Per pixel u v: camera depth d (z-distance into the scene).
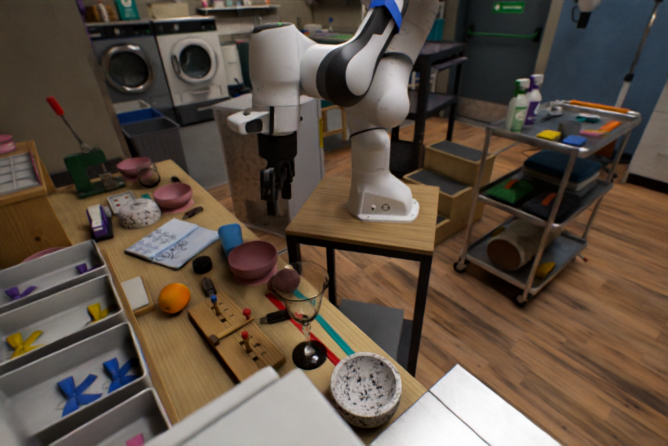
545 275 1.794
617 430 1.305
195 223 1.137
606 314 1.769
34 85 2.119
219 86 4.652
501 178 1.908
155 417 0.405
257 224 2.450
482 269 2.081
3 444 0.076
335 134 4.183
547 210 1.589
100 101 2.352
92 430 0.371
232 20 5.119
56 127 2.263
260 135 0.661
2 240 0.918
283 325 0.773
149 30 3.932
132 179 1.426
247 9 5.193
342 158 3.559
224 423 0.210
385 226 1.029
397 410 0.609
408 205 1.047
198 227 1.097
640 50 2.647
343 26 5.418
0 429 0.078
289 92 0.624
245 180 2.291
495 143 3.796
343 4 5.259
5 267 0.946
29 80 2.097
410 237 0.980
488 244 1.872
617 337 1.651
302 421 0.209
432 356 1.591
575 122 1.529
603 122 1.683
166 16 4.046
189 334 0.759
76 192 1.347
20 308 0.509
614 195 2.779
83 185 1.313
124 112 3.149
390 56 0.865
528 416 1.356
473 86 4.313
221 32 5.092
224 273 0.925
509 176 1.962
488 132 1.571
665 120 2.594
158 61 4.110
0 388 0.418
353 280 2.030
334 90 0.596
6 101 2.072
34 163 1.047
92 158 1.296
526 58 3.748
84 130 2.362
